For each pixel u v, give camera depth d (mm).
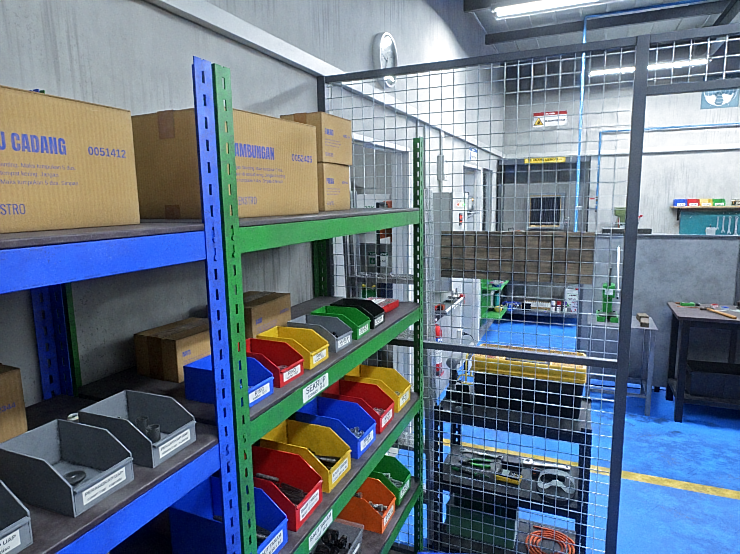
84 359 1228
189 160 1086
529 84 6967
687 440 3572
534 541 2368
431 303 2293
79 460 835
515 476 2284
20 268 590
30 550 636
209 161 873
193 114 1062
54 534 666
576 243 1901
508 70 7049
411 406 2026
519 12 3923
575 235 1899
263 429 1067
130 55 1311
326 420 1647
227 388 947
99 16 1223
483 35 5525
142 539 1249
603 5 4872
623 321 1855
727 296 4069
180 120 1082
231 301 946
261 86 1839
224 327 931
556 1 3677
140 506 770
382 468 2195
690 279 4155
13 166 686
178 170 1105
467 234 2060
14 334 1073
